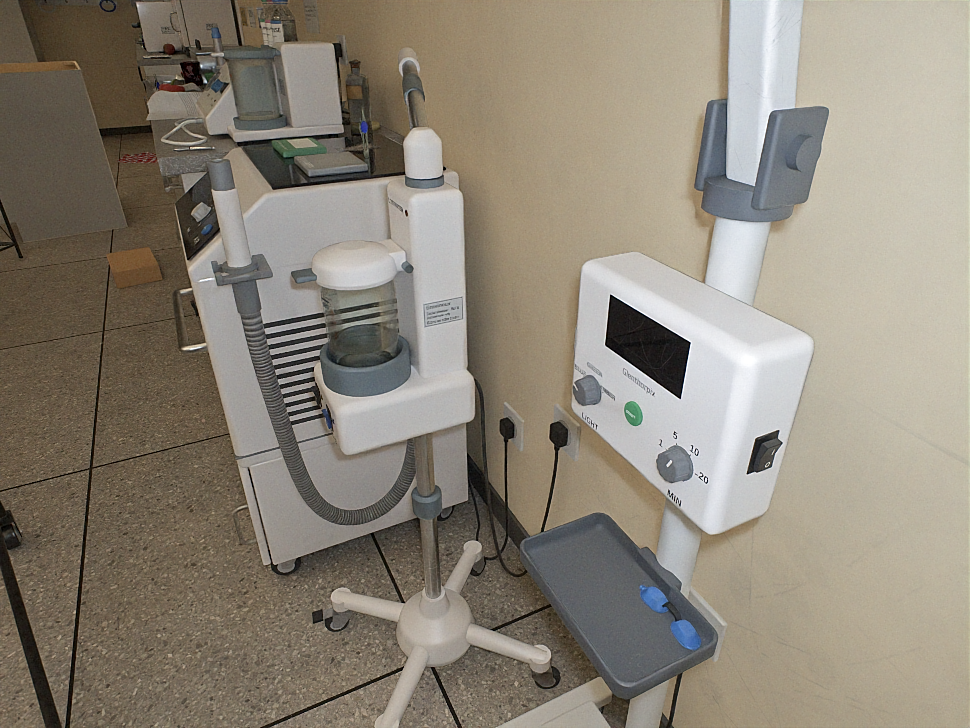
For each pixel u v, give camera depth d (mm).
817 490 705
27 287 3036
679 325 471
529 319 1249
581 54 912
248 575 1492
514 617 1386
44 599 1434
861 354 620
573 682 1252
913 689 652
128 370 2337
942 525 585
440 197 801
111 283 3074
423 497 1068
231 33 3836
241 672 1275
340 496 1400
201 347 1177
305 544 1417
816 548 725
